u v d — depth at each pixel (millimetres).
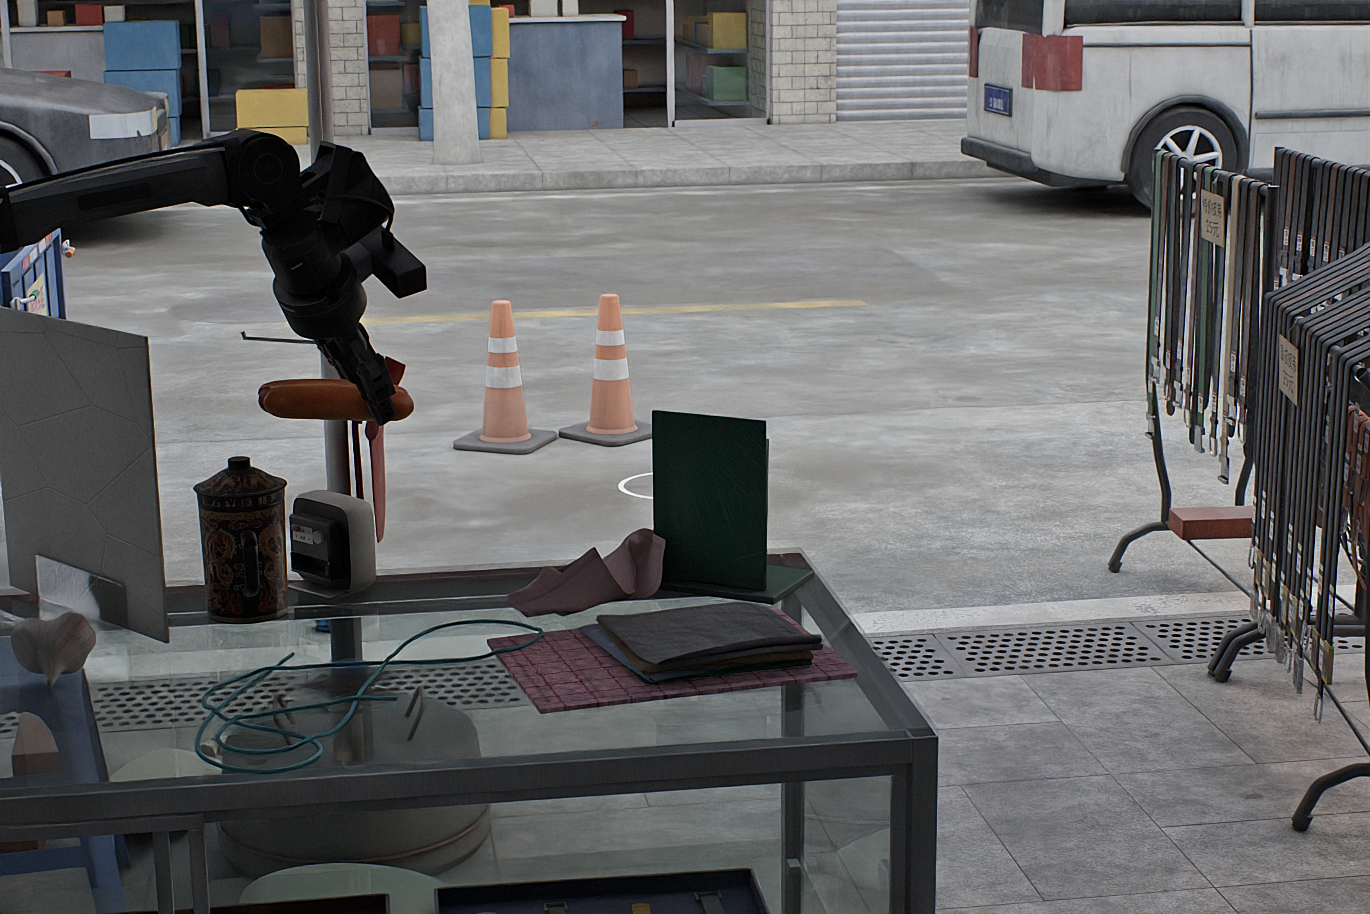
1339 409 3832
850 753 1734
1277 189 4489
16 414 2064
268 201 1859
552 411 7432
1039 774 4204
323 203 1896
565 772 1701
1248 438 4759
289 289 1922
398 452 6872
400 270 1927
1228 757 4279
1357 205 4780
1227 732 4410
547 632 1979
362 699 1810
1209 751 4311
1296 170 5143
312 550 2107
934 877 1771
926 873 1769
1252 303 4697
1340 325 4012
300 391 2013
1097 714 4521
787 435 7040
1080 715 4517
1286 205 5221
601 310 6956
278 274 1913
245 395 7750
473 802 1708
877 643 5003
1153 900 3654
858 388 7745
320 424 7277
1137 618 5142
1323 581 3948
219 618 2029
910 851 1763
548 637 1965
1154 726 4449
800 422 7223
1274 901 3645
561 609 2041
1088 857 3827
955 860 3822
